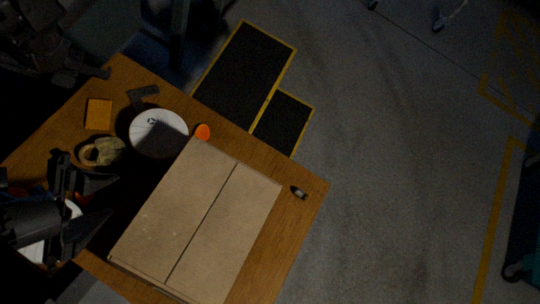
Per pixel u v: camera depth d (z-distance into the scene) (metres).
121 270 0.611
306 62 1.907
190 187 0.614
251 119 1.120
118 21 1.332
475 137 2.046
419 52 2.178
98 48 1.315
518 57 2.432
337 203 1.649
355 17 2.136
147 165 0.719
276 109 1.439
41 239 0.445
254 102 1.146
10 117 1.196
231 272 0.581
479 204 1.876
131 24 1.429
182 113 0.782
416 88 2.060
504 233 1.851
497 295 1.704
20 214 0.420
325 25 2.044
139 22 1.475
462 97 2.137
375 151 1.817
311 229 1.567
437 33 2.291
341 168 1.725
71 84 0.546
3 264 0.248
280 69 1.225
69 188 0.461
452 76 2.181
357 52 2.036
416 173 1.837
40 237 0.440
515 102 2.254
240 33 1.232
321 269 1.514
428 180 1.842
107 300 0.237
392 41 2.148
